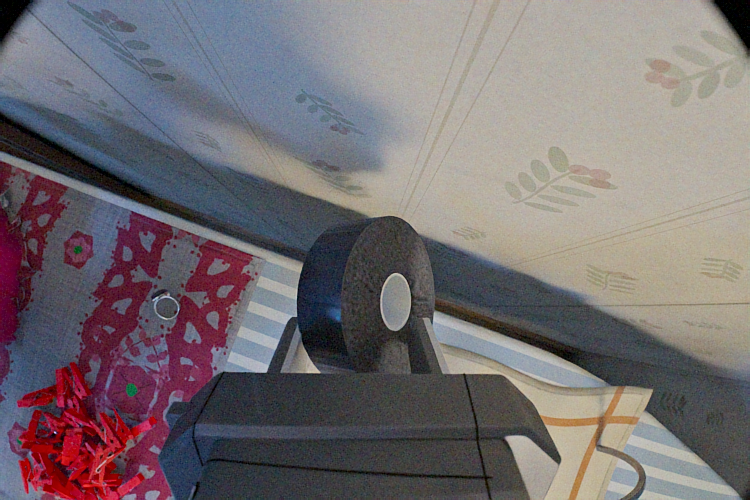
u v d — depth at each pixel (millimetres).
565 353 1194
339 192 374
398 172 268
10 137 611
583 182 188
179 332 331
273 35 158
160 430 324
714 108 106
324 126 236
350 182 330
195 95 254
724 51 84
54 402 323
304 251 1136
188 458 101
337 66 167
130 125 393
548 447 104
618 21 94
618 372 933
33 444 282
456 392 112
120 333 330
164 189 879
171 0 152
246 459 92
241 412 102
